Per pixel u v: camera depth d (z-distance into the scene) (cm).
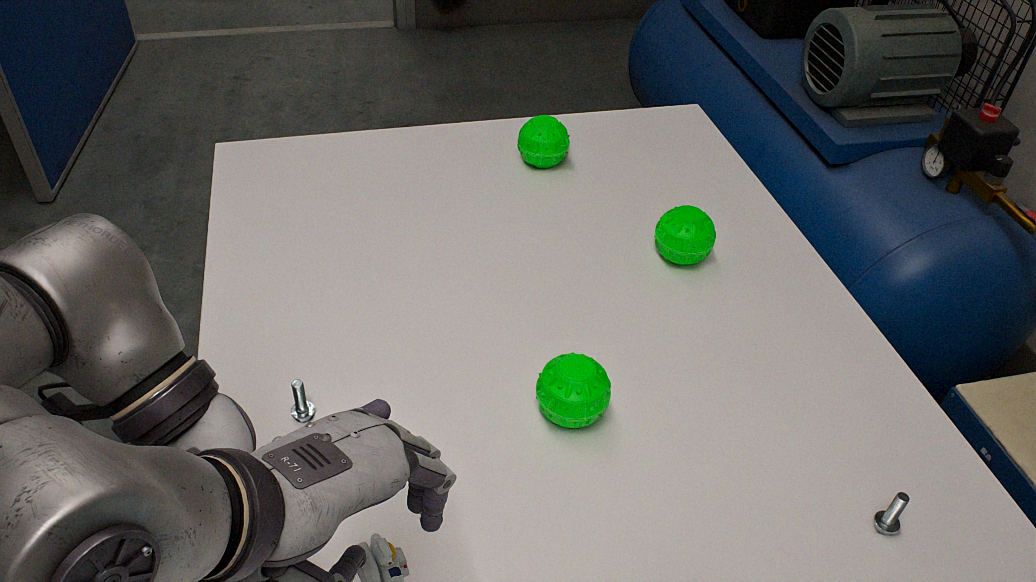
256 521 37.4
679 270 100.3
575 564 69.6
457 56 322.3
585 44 336.1
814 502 75.4
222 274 95.9
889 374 88.4
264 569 45.9
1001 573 70.5
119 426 45.3
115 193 242.9
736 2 206.3
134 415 44.8
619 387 85.3
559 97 300.3
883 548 72.0
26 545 27.6
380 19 346.0
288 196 108.4
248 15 343.6
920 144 165.8
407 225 104.7
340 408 81.4
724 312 94.9
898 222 151.3
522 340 89.9
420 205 108.2
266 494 38.2
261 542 37.6
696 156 120.7
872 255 151.2
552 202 110.1
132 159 257.1
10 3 215.5
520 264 99.8
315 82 300.8
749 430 81.6
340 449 44.9
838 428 82.3
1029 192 183.3
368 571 57.5
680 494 75.5
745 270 100.9
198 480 35.0
